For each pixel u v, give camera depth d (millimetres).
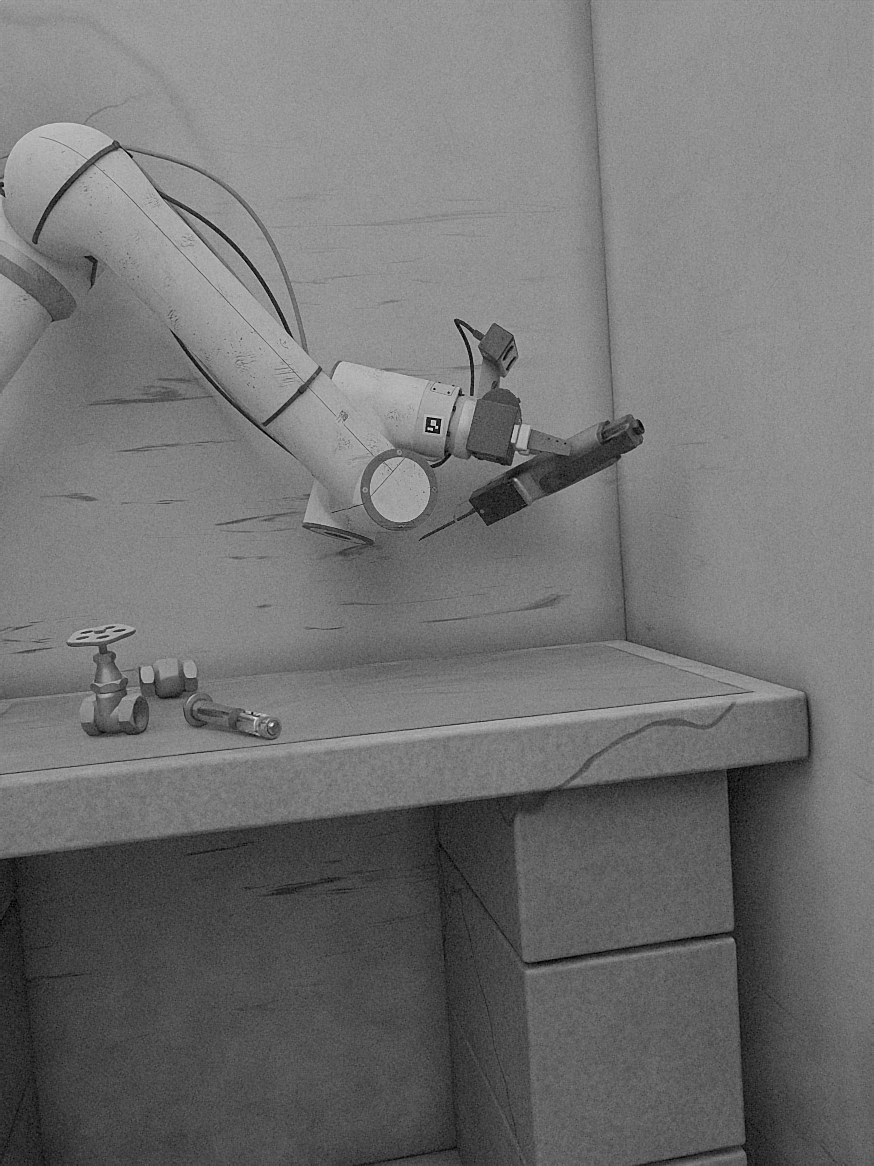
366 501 1012
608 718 887
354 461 1014
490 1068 1095
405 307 1268
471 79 1268
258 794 833
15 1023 1142
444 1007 1325
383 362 1266
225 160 1218
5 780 800
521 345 1298
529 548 1314
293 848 1277
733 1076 972
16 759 865
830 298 847
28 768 828
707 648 1115
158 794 818
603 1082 947
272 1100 1288
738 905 1093
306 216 1239
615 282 1278
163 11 1196
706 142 1027
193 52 1205
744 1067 1110
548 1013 933
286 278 1023
